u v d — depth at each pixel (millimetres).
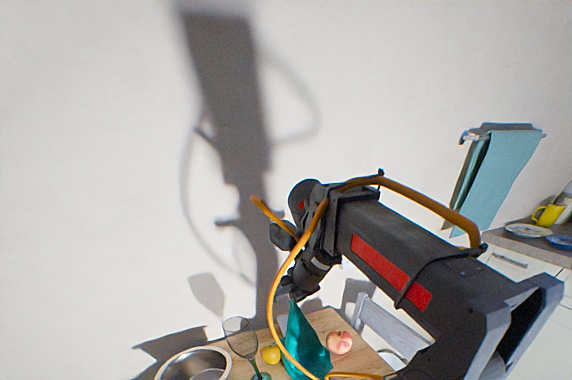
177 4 320
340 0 385
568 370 1011
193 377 646
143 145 396
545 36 581
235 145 452
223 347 736
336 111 489
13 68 298
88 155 376
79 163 377
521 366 1185
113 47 320
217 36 353
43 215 399
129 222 459
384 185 213
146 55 336
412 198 195
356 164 585
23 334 508
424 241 168
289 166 519
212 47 358
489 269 148
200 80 376
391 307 1158
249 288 694
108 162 391
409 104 545
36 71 307
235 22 352
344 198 205
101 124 361
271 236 360
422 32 464
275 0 355
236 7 343
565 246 891
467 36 504
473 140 697
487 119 669
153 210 463
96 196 412
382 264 189
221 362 641
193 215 500
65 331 543
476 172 745
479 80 581
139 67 341
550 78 671
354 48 434
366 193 214
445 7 453
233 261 613
